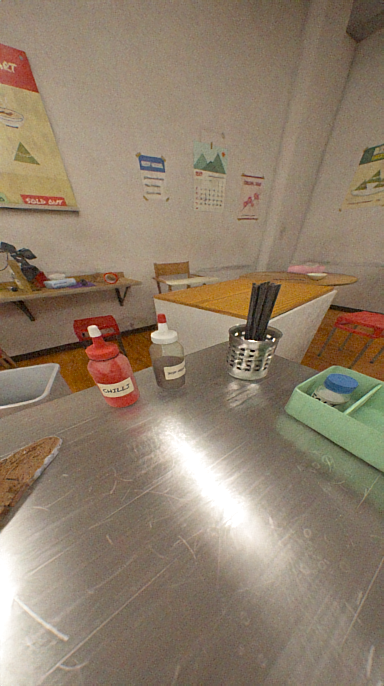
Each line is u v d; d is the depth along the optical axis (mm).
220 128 1555
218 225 2018
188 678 131
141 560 181
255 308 337
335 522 201
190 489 233
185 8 1138
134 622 151
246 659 136
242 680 130
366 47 1697
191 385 406
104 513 214
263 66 1474
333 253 2513
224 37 1284
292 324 851
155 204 1621
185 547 188
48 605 160
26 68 982
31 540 196
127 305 2000
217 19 1225
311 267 1685
